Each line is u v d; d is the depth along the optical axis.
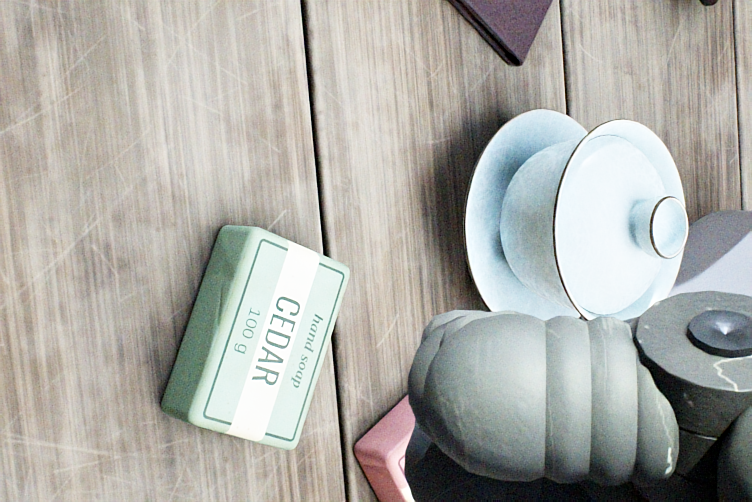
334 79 0.429
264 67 0.406
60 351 0.355
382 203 0.448
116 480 0.370
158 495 0.381
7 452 0.344
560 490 0.085
